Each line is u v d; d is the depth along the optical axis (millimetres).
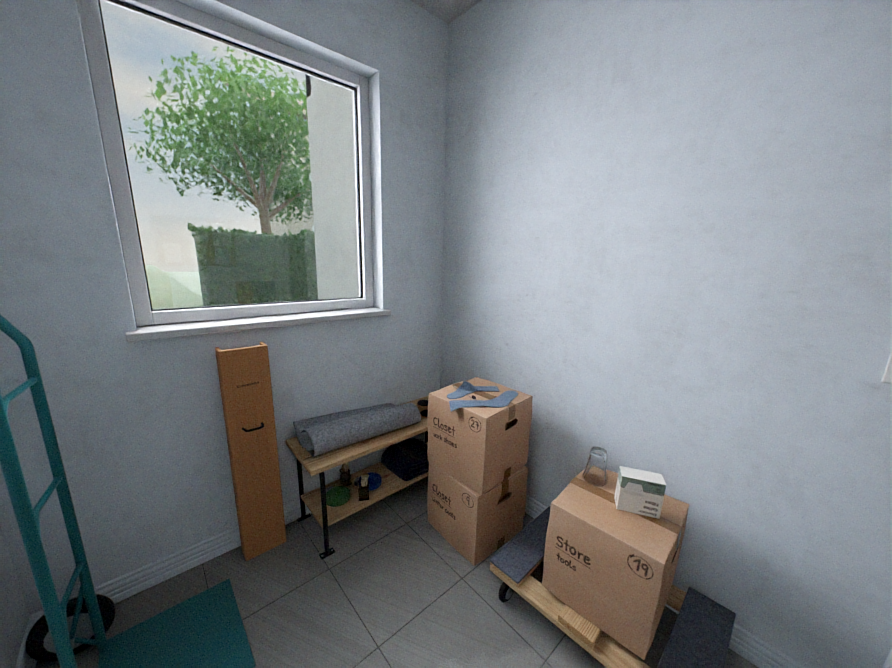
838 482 966
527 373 1718
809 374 980
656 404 1293
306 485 1756
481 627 1255
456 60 1786
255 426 1413
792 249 972
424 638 1213
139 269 1252
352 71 1614
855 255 889
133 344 1208
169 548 1401
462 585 1414
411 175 1821
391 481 1833
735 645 1193
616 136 1271
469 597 1365
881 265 860
